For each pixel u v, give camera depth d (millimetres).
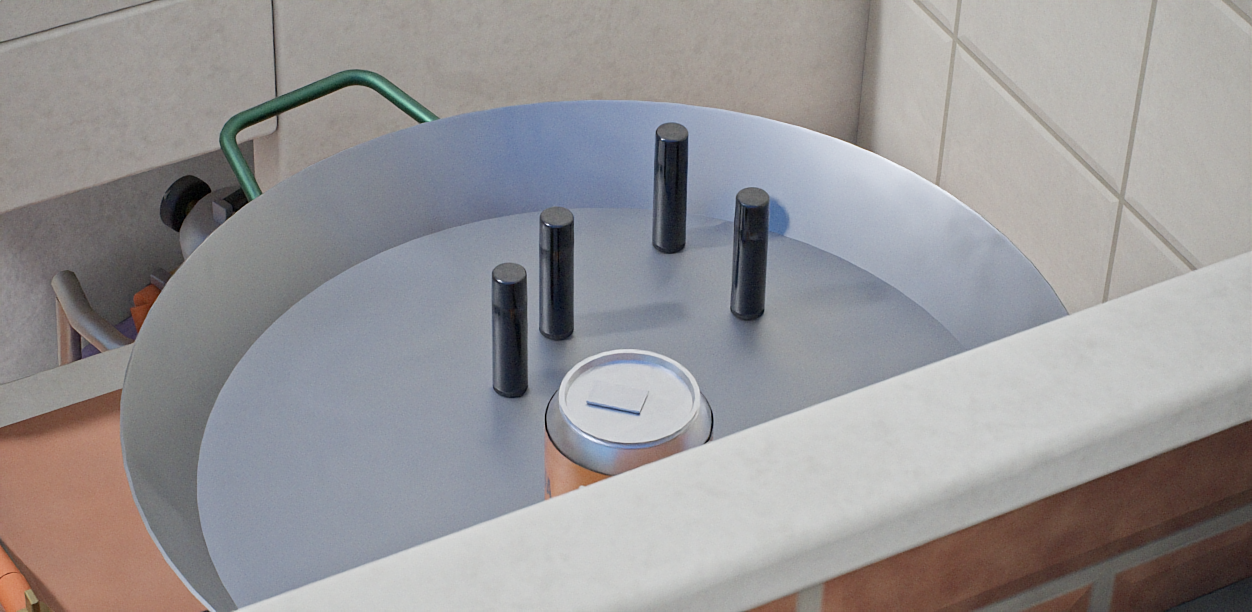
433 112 1705
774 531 982
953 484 1002
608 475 1310
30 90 1570
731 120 1593
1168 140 1595
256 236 1534
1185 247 1609
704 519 985
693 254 1578
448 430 1481
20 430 1685
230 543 1424
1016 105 1710
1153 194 1620
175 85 1611
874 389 1031
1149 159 1614
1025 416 1024
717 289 1559
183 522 1415
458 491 1451
